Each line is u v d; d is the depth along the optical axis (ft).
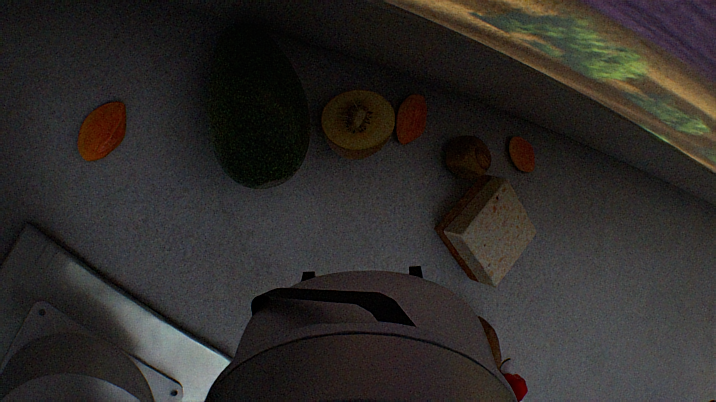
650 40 0.792
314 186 1.342
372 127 1.255
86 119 1.026
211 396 0.335
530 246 1.776
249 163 1.024
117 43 1.049
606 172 1.972
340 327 0.331
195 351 1.193
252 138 1.006
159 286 1.166
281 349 0.323
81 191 1.050
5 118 0.938
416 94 1.438
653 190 2.197
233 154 1.023
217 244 1.230
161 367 1.153
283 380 0.291
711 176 1.794
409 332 0.331
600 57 0.956
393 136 1.443
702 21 0.648
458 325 0.436
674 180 2.146
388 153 1.441
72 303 1.032
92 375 0.853
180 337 1.171
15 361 0.900
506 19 0.895
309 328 0.335
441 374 0.298
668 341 2.502
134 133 1.099
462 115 1.557
